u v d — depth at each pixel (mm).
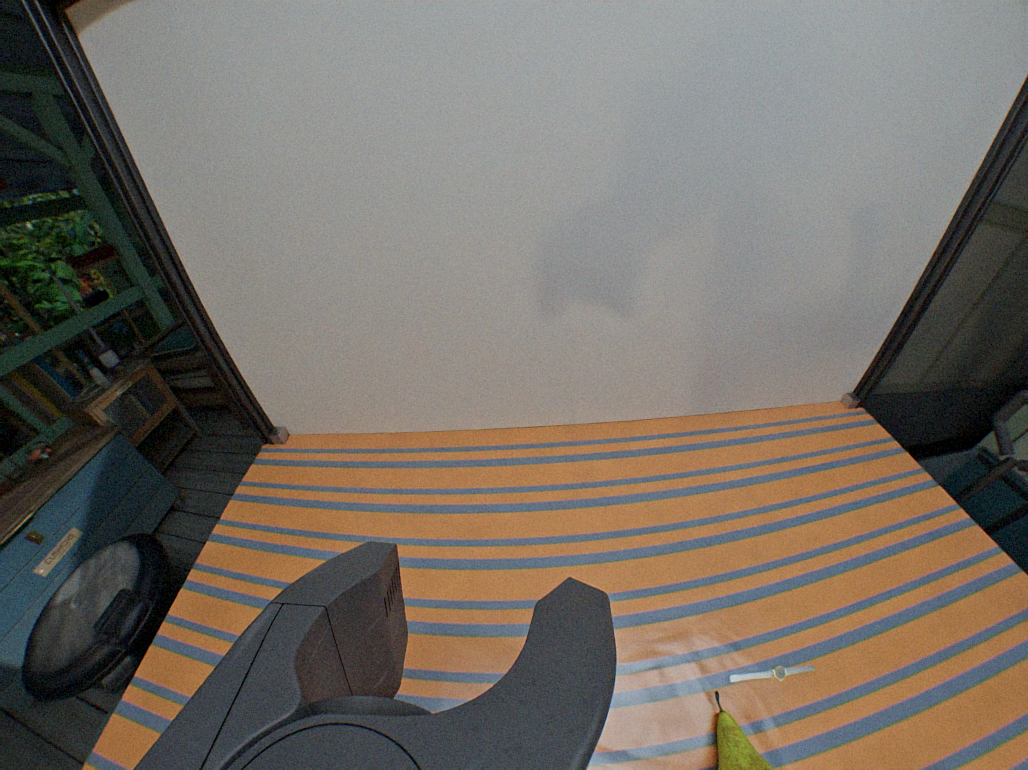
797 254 369
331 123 276
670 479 470
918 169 266
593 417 569
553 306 436
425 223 361
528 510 451
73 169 952
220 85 229
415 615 337
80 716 527
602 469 498
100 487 871
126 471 995
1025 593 208
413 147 303
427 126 290
